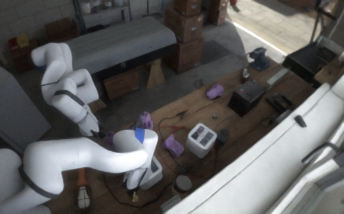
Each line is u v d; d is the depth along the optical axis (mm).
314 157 629
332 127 728
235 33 3703
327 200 532
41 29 2924
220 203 539
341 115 774
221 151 1030
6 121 1564
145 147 624
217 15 3723
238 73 1477
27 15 2645
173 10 2365
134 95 2501
